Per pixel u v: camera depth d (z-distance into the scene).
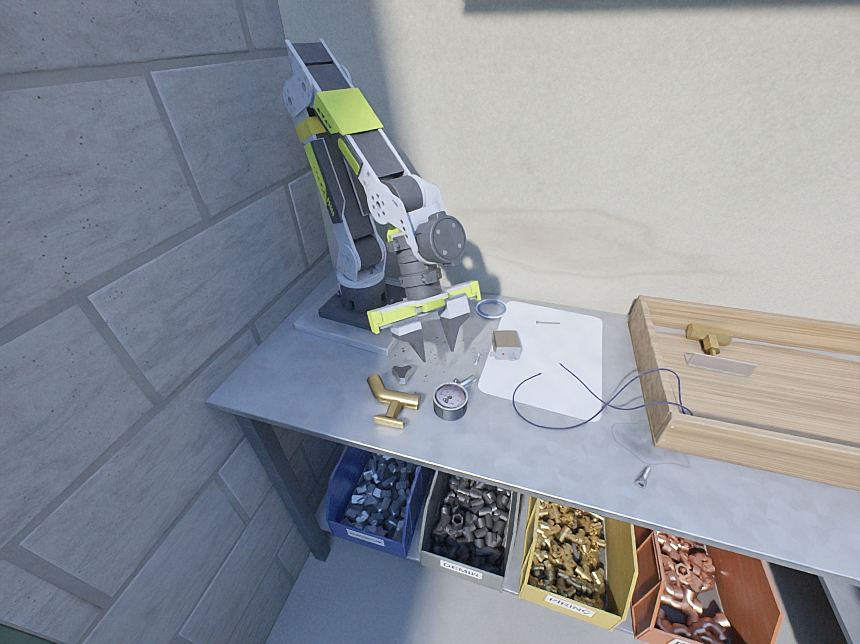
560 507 1.018
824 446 0.458
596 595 0.858
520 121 0.626
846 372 0.637
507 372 0.652
